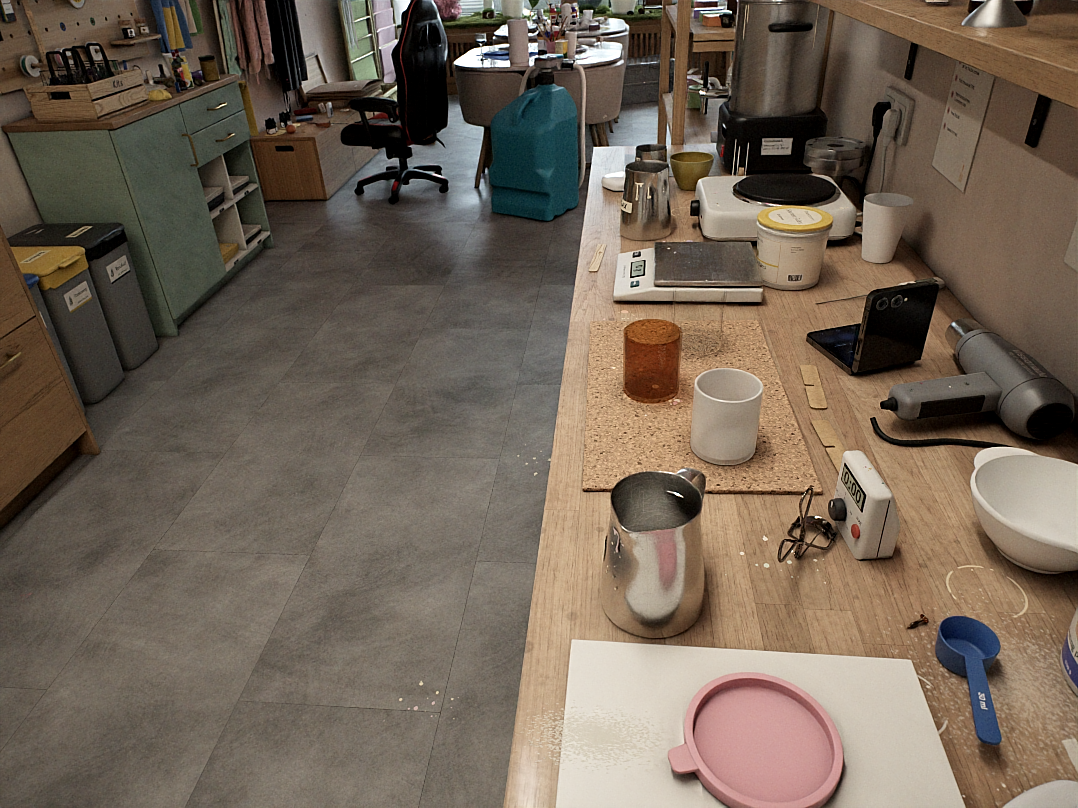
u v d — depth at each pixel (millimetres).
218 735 1615
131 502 2315
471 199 4792
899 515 780
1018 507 755
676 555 620
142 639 1851
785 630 662
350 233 4346
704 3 2446
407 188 5071
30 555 2131
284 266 3950
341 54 6326
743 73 1764
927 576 707
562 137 4224
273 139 4739
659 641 658
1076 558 649
